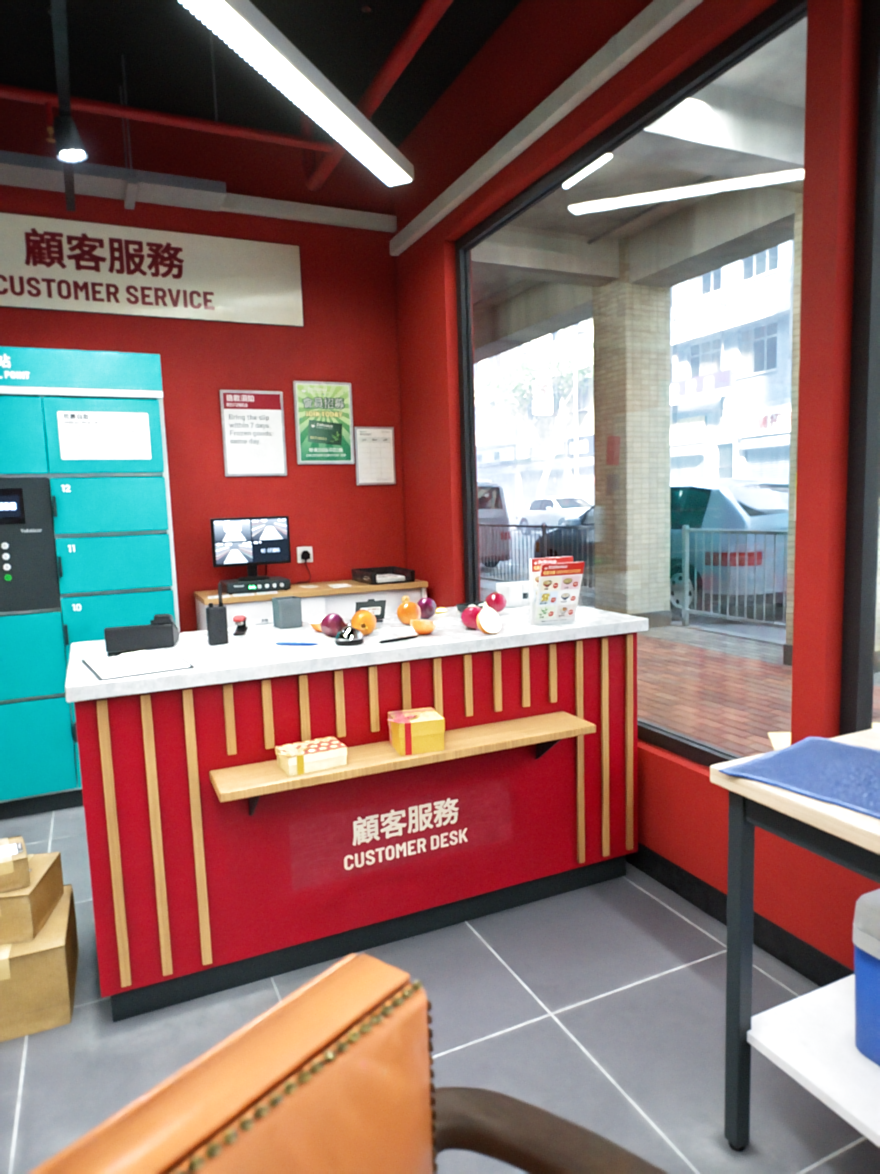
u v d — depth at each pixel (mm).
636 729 2585
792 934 2115
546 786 2451
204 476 3987
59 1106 1714
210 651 2179
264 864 2080
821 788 1331
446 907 2382
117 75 3379
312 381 4167
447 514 3943
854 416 1890
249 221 3961
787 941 2131
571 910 2461
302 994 599
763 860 2192
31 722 3321
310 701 2092
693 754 2507
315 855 2140
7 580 3229
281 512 4174
